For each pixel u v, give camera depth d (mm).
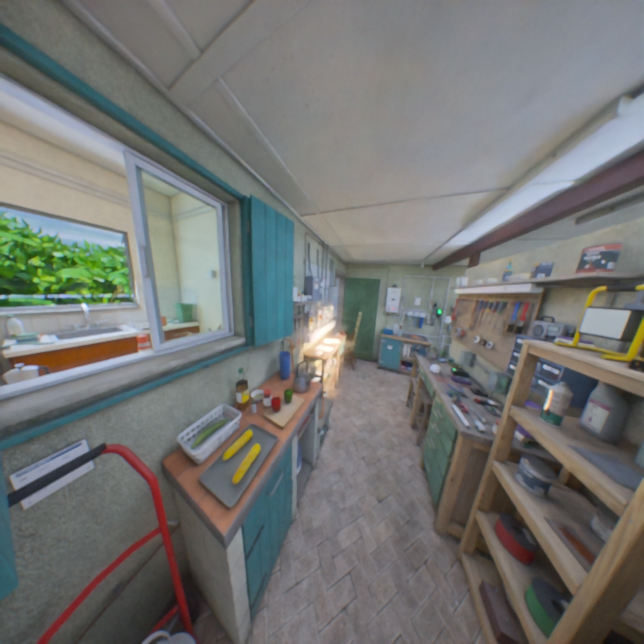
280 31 464
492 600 837
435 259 3101
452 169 925
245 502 645
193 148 759
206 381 957
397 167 955
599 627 461
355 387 3193
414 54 489
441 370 1897
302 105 662
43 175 1421
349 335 4298
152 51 513
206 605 877
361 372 3822
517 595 688
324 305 2807
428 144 787
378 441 2026
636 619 439
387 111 659
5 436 401
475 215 1393
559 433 661
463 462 1074
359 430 2183
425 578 1020
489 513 972
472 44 455
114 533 627
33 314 1449
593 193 845
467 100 591
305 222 1854
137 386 649
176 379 801
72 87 433
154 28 463
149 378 698
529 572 751
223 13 434
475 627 860
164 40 488
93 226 1769
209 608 870
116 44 489
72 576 534
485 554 1128
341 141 817
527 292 1155
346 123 724
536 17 396
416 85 565
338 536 1197
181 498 752
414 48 477
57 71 403
